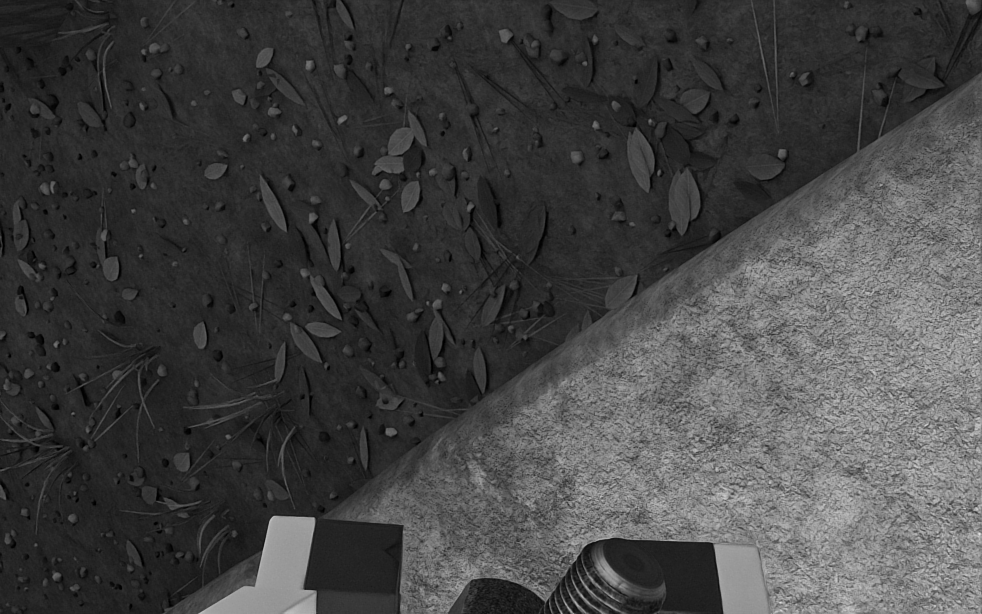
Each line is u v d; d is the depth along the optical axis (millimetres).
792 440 576
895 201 518
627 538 639
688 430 601
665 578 220
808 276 547
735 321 571
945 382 532
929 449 545
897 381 542
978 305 515
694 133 1498
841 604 591
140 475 2193
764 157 1465
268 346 1949
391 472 717
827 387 559
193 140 1893
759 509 596
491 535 682
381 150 1726
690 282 579
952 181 505
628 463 624
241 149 1853
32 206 2108
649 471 619
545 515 659
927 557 562
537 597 246
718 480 602
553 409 635
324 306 1866
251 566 810
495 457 663
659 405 604
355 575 217
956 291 518
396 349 1822
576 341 628
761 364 571
